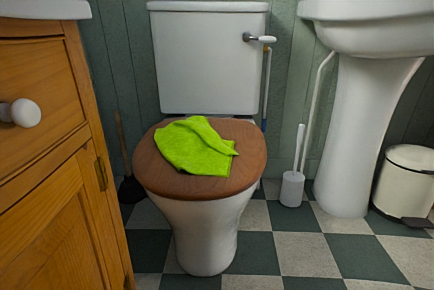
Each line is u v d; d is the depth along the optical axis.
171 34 0.927
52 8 0.334
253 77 0.989
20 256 0.324
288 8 1.051
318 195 1.243
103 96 1.227
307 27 1.081
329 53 1.125
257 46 0.940
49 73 0.356
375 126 0.995
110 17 1.077
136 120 1.279
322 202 1.205
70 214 0.415
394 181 1.086
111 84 1.201
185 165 0.630
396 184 1.083
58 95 0.372
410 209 1.095
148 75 1.179
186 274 0.904
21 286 0.333
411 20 0.689
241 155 0.704
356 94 0.960
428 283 0.914
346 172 1.092
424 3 0.659
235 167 0.650
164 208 0.652
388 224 1.129
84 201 0.444
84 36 1.112
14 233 0.307
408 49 0.738
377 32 0.712
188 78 0.995
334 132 1.117
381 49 0.742
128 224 1.109
